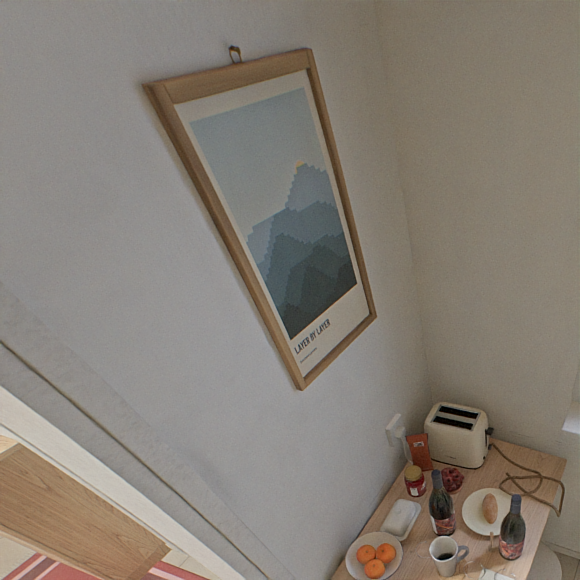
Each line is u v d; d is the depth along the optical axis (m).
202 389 0.684
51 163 0.466
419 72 0.854
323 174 0.784
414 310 1.263
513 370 1.338
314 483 1.046
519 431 1.551
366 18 0.801
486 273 1.117
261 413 0.815
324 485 1.089
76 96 0.471
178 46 0.543
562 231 0.967
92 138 0.490
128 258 0.545
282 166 0.701
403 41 0.831
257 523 0.896
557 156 0.865
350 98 0.809
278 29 0.652
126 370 0.576
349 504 1.241
